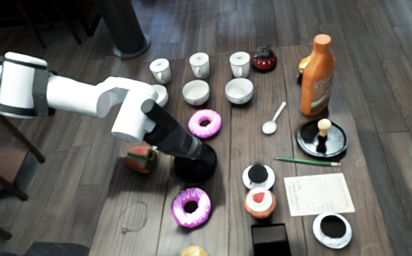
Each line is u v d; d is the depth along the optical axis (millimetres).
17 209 1881
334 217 756
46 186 1947
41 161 2051
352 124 955
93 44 2816
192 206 880
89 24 2826
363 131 1798
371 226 769
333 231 737
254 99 1085
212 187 905
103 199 1819
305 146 901
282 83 1108
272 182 858
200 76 1173
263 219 823
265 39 2450
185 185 924
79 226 1742
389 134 1759
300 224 800
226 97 1114
